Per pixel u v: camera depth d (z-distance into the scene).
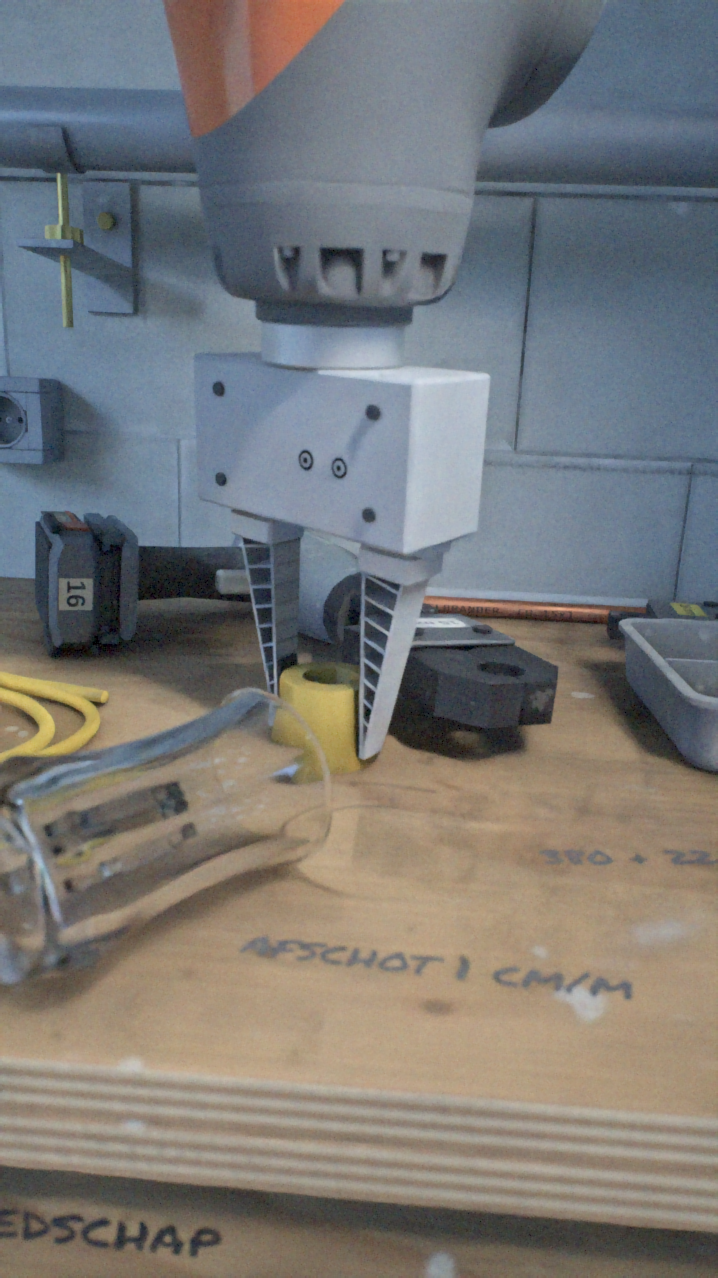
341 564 0.574
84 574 0.540
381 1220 0.242
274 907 0.293
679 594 0.760
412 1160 0.222
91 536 0.543
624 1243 0.239
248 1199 0.244
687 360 0.711
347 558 0.587
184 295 0.725
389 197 0.291
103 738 0.430
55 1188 0.247
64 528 0.547
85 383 0.749
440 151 0.294
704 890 0.315
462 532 0.351
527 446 0.737
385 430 0.317
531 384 0.724
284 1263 0.249
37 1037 0.229
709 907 0.304
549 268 0.701
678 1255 0.238
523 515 0.752
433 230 0.305
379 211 0.292
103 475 0.768
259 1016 0.240
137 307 0.730
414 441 0.311
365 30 0.265
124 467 0.765
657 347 0.710
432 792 0.386
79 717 0.456
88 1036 0.230
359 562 0.360
